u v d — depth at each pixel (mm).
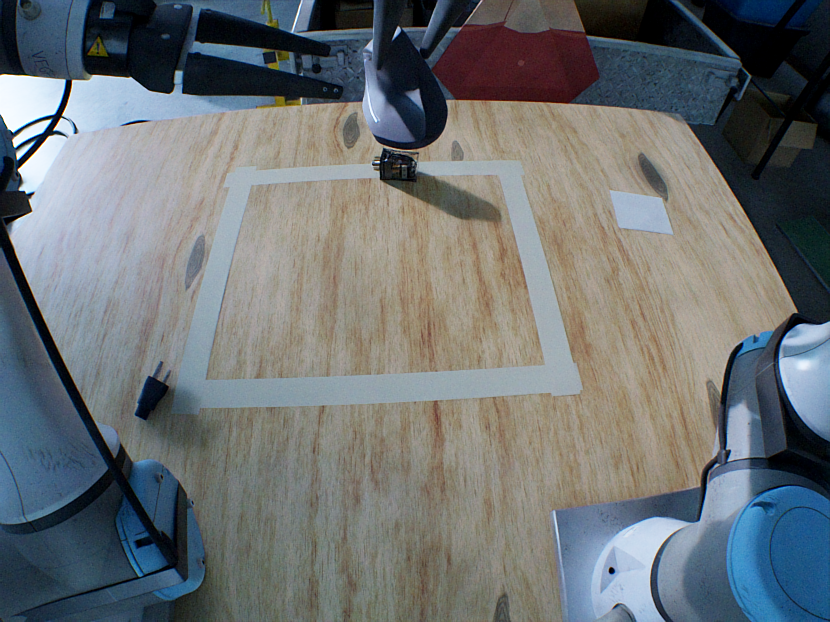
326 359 525
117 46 252
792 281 1574
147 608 359
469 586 394
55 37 230
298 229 634
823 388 227
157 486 263
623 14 1217
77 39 236
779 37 2320
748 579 200
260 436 475
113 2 245
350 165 708
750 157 1951
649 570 312
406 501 439
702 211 665
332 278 588
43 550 202
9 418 194
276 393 502
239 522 425
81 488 211
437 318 555
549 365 519
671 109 1093
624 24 1243
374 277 588
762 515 215
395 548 414
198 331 544
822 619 183
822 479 234
